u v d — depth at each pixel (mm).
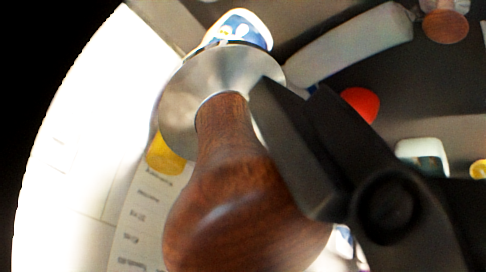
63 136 63
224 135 55
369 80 343
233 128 59
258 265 54
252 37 205
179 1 112
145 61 134
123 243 188
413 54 284
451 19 158
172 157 171
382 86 355
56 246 91
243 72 67
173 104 59
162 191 237
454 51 269
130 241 199
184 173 267
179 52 173
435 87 346
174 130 67
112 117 128
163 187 237
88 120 92
